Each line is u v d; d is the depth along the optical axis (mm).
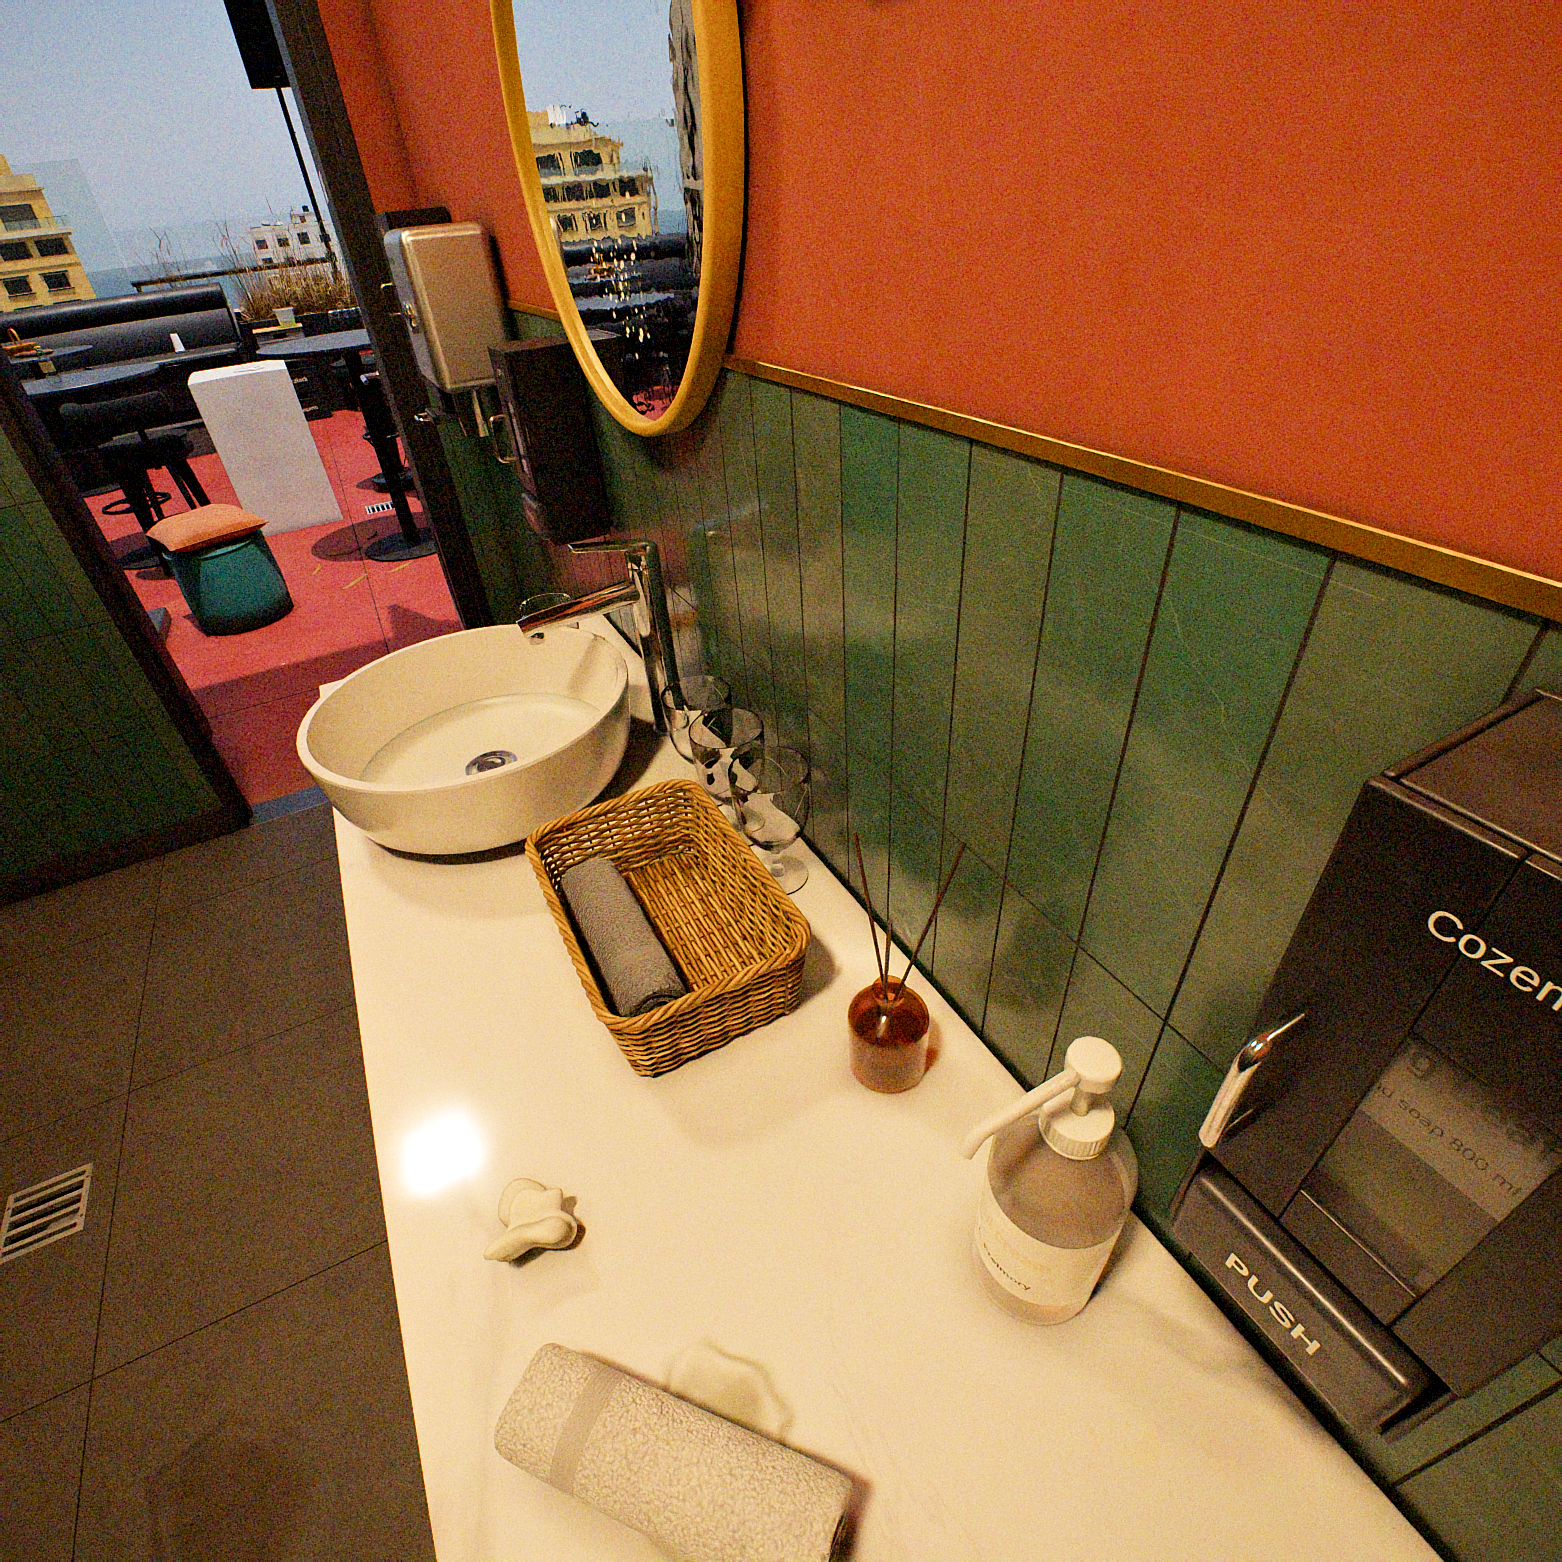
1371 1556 419
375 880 928
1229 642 364
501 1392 513
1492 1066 218
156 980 1895
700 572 958
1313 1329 306
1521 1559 374
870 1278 556
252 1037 1744
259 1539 1049
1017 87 362
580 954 687
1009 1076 676
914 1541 441
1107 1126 427
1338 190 266
